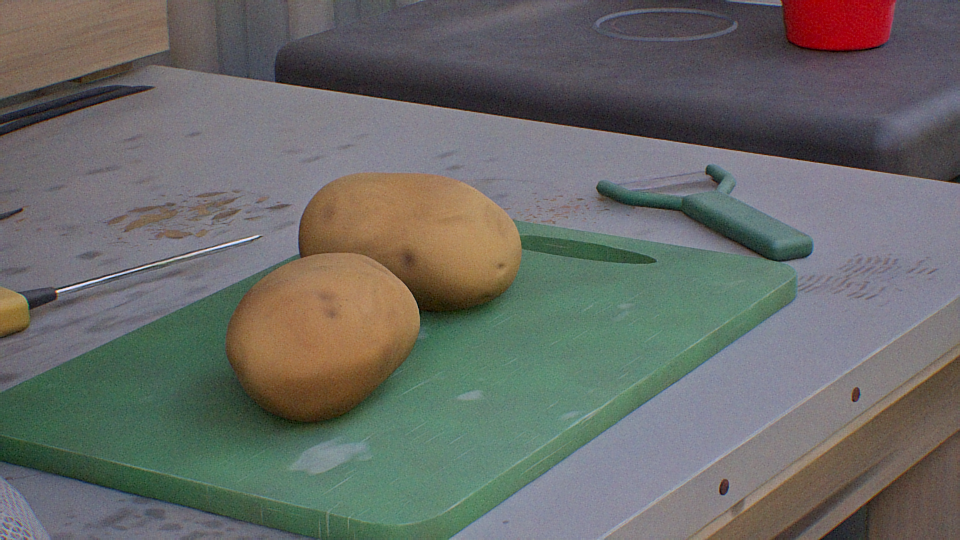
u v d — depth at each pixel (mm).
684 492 792
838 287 977
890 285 978
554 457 803
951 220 1062
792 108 1233
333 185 921
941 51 1344
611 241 1009
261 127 1251
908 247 1026
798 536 948
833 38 1344
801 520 948
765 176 1137
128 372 871
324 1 1665
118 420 826
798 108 1232
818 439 874
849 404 892
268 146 1213
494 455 787
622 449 818
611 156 1179
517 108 1318
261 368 790
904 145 1202
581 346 886
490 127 1239
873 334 922
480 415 822
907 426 1023
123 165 1186
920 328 937
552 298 939
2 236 1075
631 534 766
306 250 923
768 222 1032
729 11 1461
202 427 818
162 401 842
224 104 1300
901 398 1013
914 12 1445
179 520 770
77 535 761
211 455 794
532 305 932
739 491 826
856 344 912
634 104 1276
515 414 822
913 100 1239
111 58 1344
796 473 867
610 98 1285
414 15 1473
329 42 1406
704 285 950
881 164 1200
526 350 883
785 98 1250
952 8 1453
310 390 792
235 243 1028
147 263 1001
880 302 958
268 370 789
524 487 789
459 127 1240
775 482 852
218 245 1022
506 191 1124
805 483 946
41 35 1295
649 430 834
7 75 1279
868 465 995
